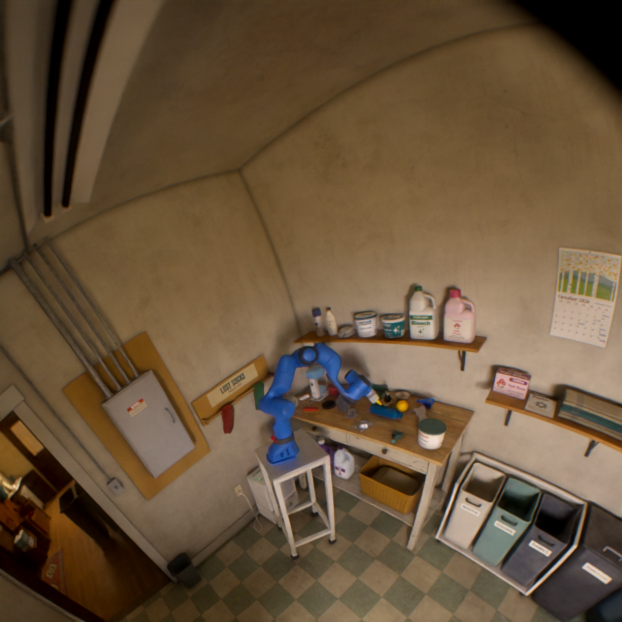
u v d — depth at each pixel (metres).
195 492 2.132
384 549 1.650
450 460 1.224
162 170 0.721
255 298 1.487
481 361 0.753
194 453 1.926
